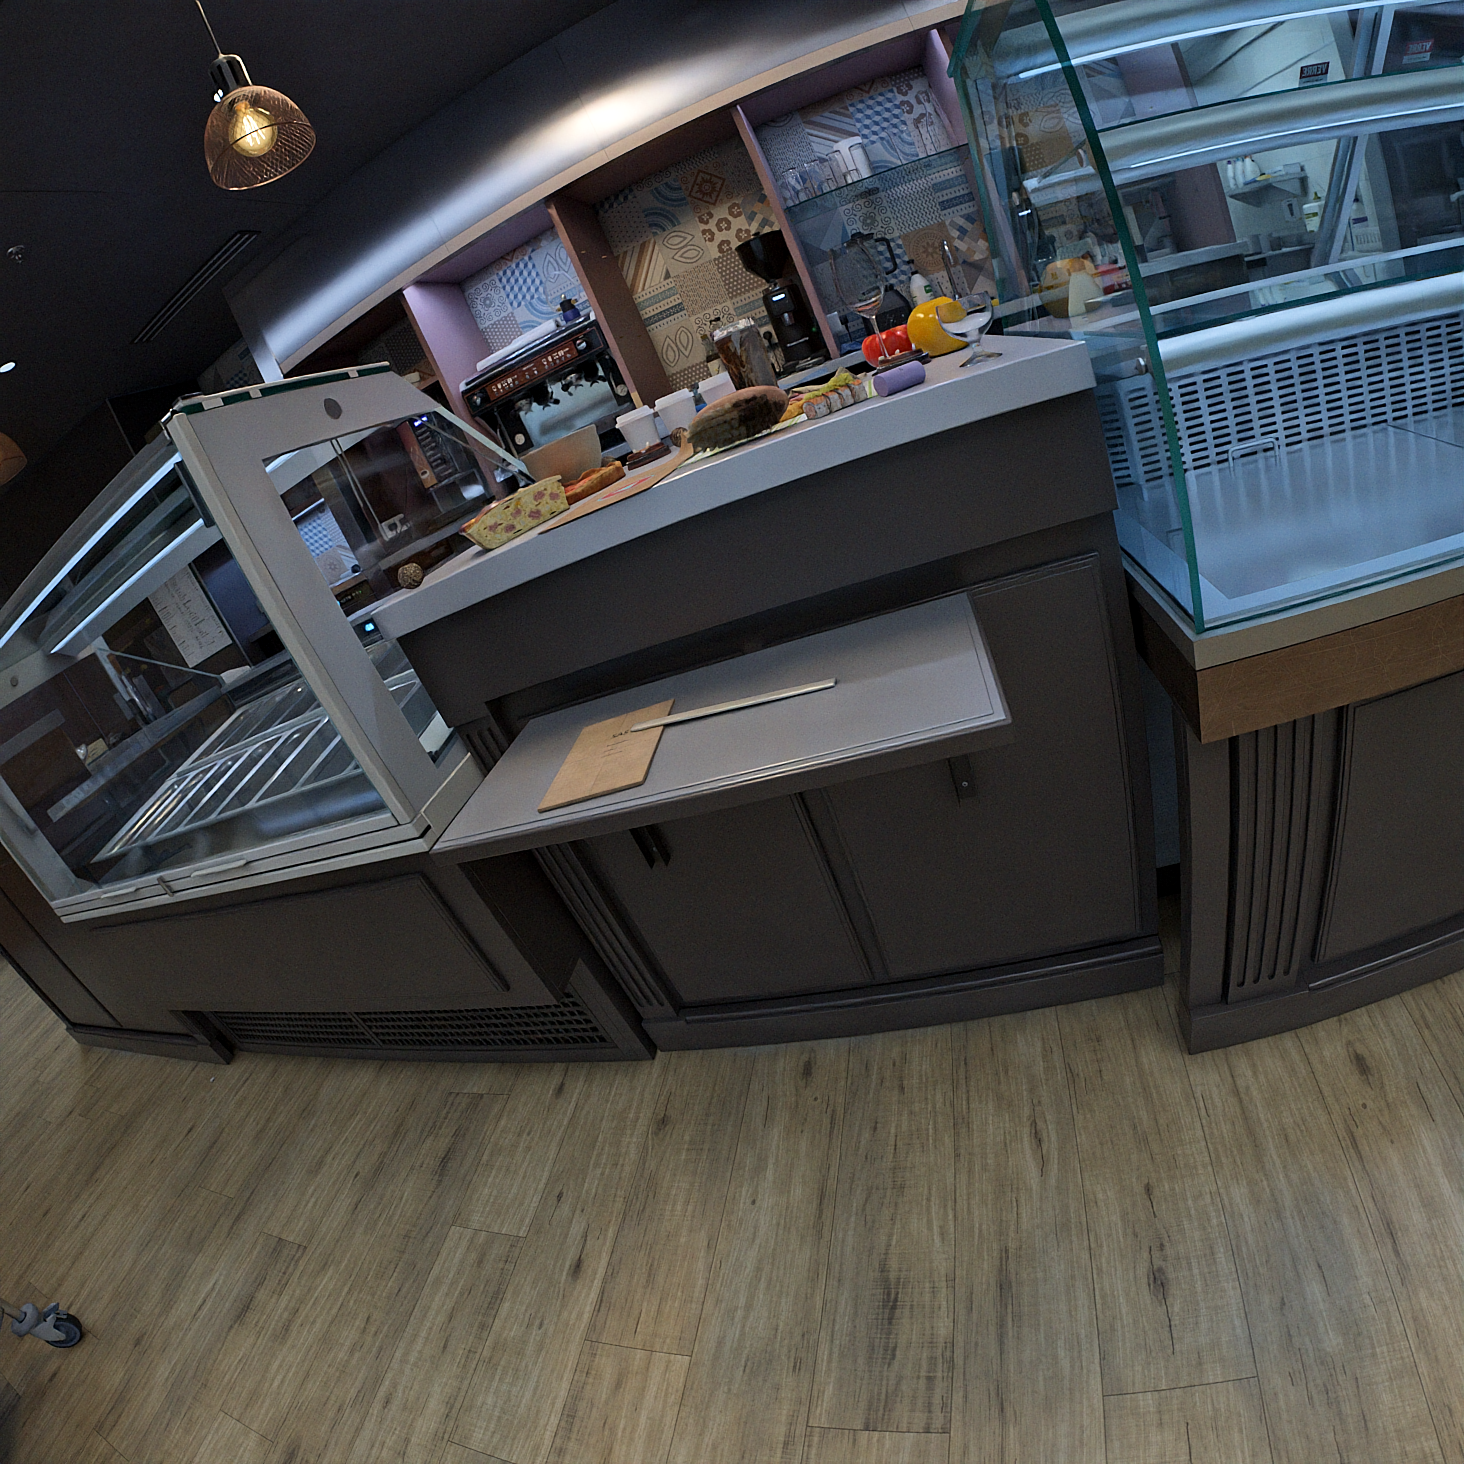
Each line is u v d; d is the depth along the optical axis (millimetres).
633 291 2913
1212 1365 576
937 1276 836
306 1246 1236
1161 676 771
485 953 1157
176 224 1919
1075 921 1060
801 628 928
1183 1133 848
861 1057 1230
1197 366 518
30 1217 1536
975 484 756
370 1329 1024
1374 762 674
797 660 825
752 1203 1053
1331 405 938
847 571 842
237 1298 1144
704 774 683
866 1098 1150
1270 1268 634
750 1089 1264
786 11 1783
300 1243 1247
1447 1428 380
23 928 1998
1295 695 615
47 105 1042
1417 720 639
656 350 3037
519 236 2748
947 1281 824
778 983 1266
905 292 2696
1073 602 814
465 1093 1518
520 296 3005
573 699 1059
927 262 2610
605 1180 1192
